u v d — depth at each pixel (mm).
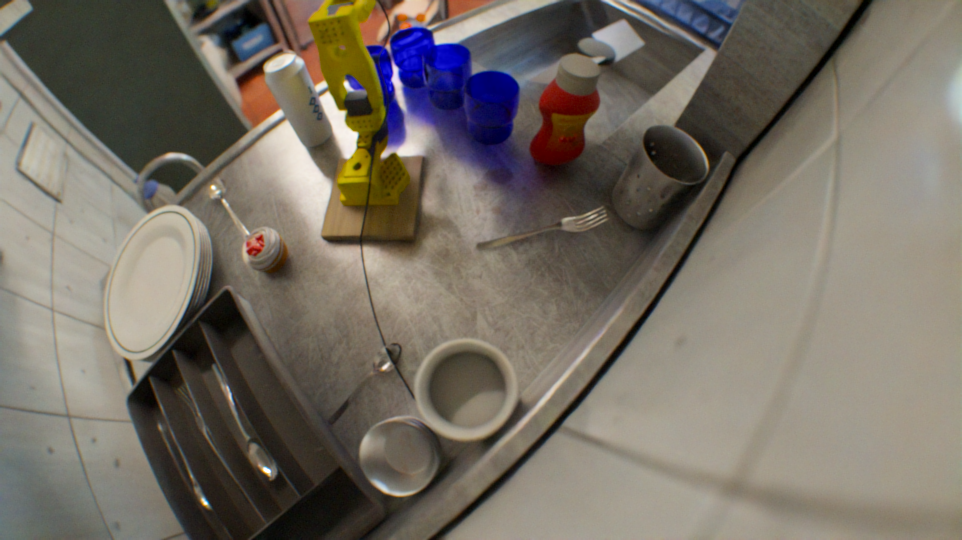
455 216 474
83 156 478
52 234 296
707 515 57
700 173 381
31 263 222
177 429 296
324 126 504
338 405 363
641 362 201
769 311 102
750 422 70
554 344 403
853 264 65
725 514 51
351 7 273
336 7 285
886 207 58
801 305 83
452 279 435
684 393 120
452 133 540
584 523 98
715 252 226
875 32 99
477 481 213
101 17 362
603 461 132
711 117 348
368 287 422
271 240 403
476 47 831
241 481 276
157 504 244
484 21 704
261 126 538
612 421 164
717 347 123
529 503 153
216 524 270
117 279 362
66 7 252
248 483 284
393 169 470
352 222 450
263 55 1855
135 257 389
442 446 350
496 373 299
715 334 134
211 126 898
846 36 158
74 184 411
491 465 218
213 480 289
